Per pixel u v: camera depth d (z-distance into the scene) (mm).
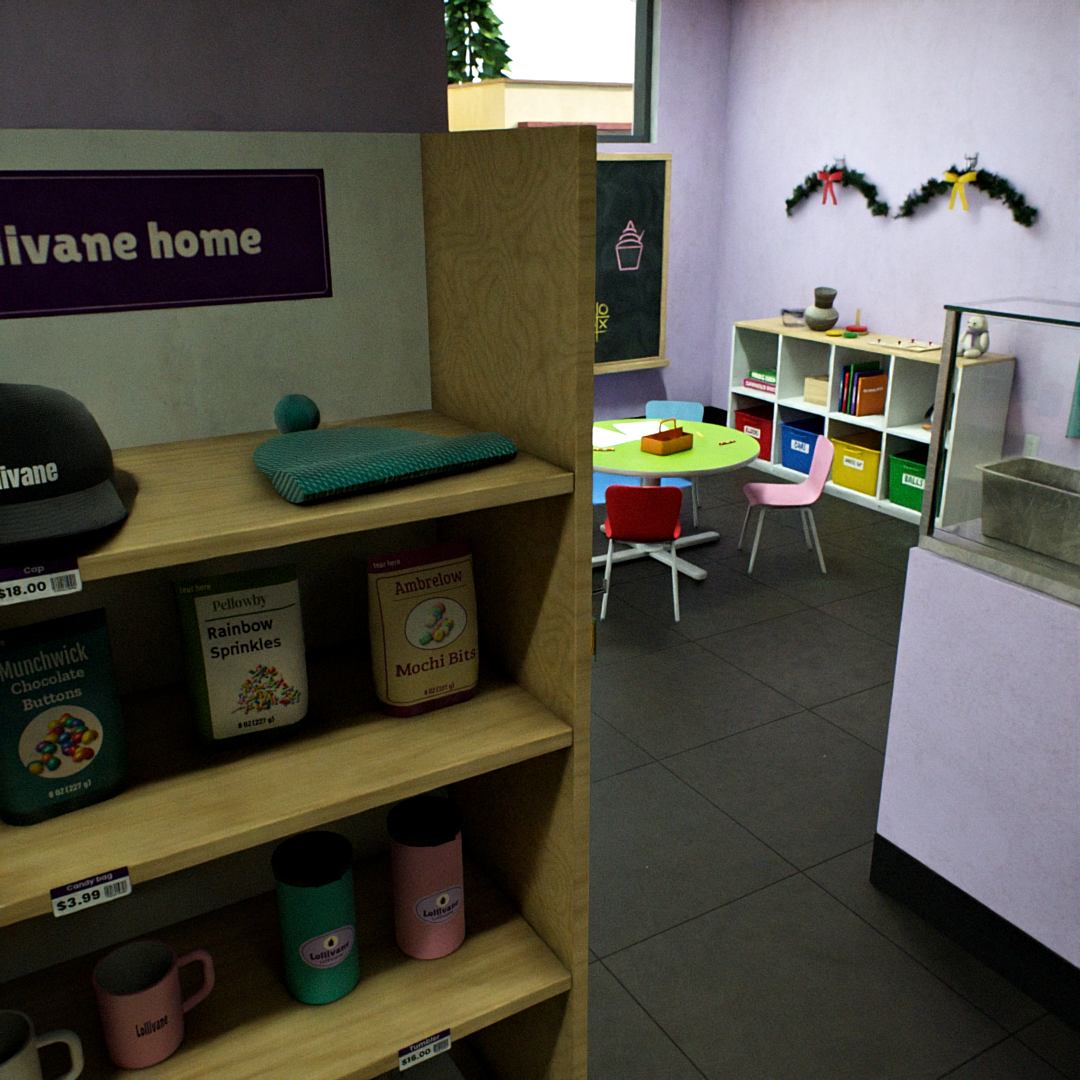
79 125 1019
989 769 2237
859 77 5388
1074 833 2088
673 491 3876
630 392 6503
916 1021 2186
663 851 2720
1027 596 2082
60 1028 1114
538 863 1206
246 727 1037
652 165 6088
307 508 886
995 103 4769
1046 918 2182
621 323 6295
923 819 2424
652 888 2583
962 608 2222
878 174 5390
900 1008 2219
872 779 3030
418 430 1139
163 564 812
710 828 2812
